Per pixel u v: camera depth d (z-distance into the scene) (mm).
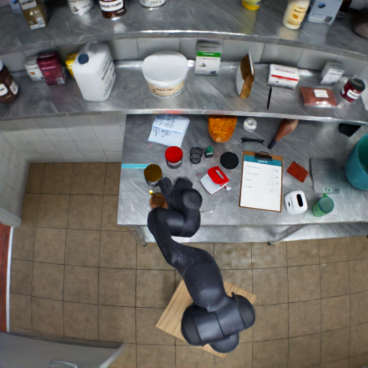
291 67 1409
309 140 1675
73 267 2231
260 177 1575
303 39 912
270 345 2070
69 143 2213
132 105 1321
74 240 2308
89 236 2326
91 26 898
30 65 1243
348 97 1362
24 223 2330
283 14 958
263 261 2310
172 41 1287
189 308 1093
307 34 925
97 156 2448
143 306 2157
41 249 2264
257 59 1394
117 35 896
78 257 2262
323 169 1594
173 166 1583
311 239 2381
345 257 2330
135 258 2285
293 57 1357
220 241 2137
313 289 2233
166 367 1991
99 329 2071
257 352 2050
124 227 2366
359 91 1288
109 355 1580
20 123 1885
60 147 2270
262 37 907
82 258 2261
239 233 2161
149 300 2176
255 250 2340
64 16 923
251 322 772
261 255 2327
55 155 2404
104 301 2153
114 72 1326
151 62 1244
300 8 827
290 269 2291
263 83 1396
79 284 2187
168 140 1621
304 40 911
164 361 2008
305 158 1632
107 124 1978
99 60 1134
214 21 917
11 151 2165
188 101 1338
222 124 1540
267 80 1388
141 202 1510
